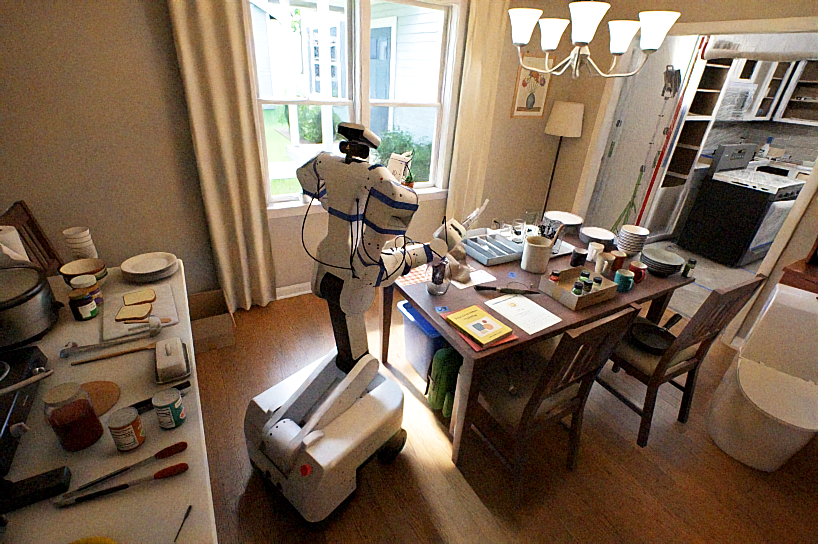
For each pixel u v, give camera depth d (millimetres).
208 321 2416
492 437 2054
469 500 1744
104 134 2146
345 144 1334
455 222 1549
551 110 3573
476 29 2893
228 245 2681
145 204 2385
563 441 2060
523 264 2150
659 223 4493
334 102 2759
